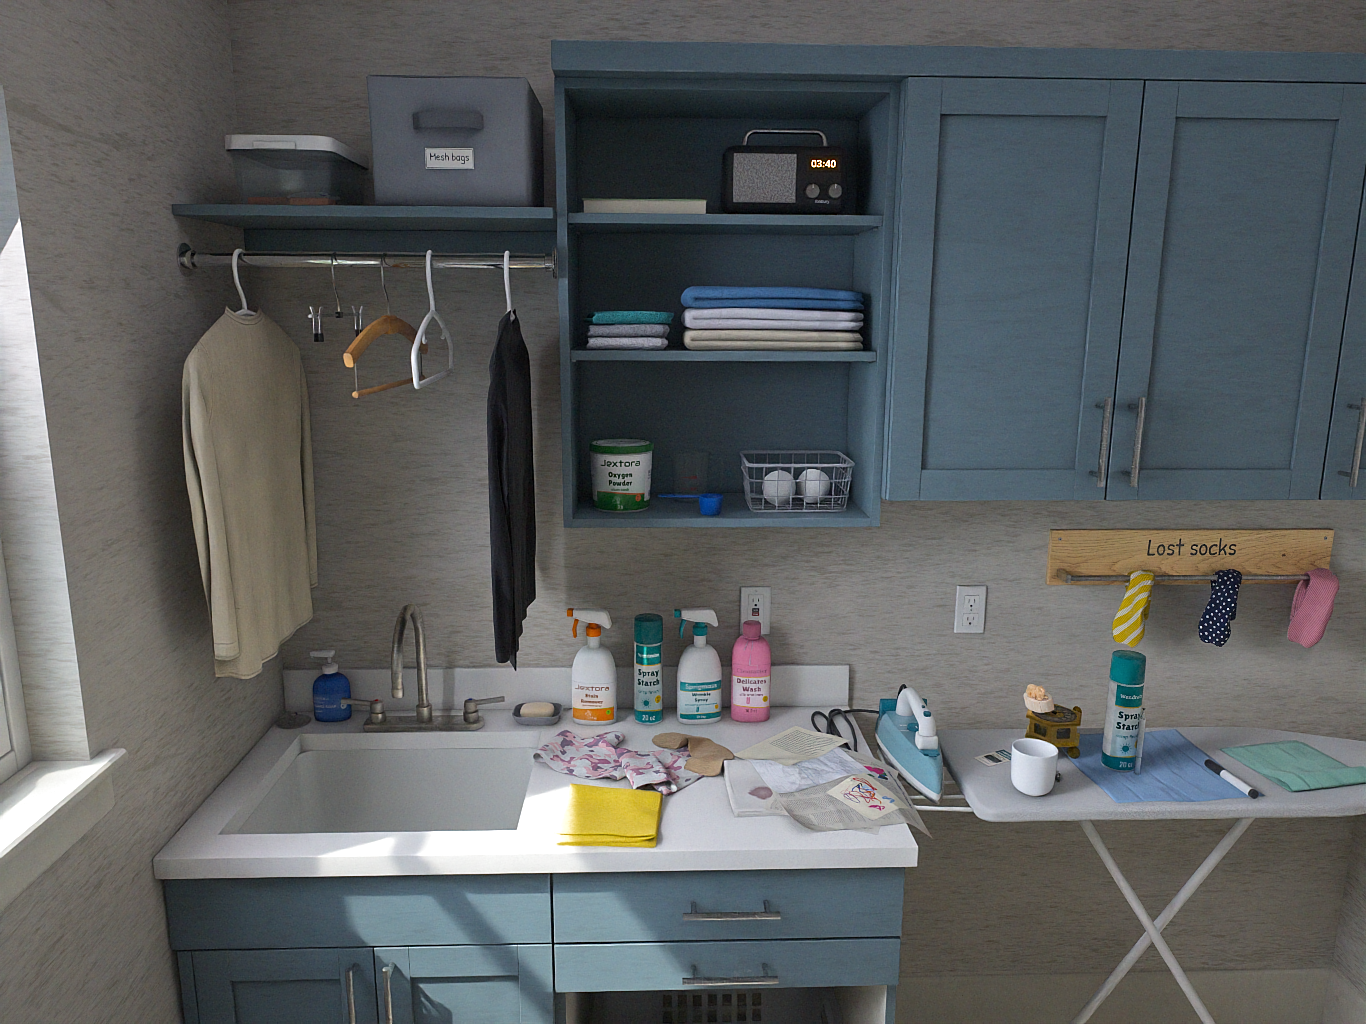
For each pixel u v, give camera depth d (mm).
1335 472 1869
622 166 2001
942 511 2197
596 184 2006
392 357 2081
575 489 1959
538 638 2222
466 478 2141
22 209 1297
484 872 1653
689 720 2157
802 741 2078
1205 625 2196
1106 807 1837
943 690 2286
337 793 2130
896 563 2218
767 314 1851
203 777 1819
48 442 1353
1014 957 2440
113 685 1514
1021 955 2440
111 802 1483
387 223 1855
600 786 1880
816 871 1700
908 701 2041
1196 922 2440
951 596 2239
